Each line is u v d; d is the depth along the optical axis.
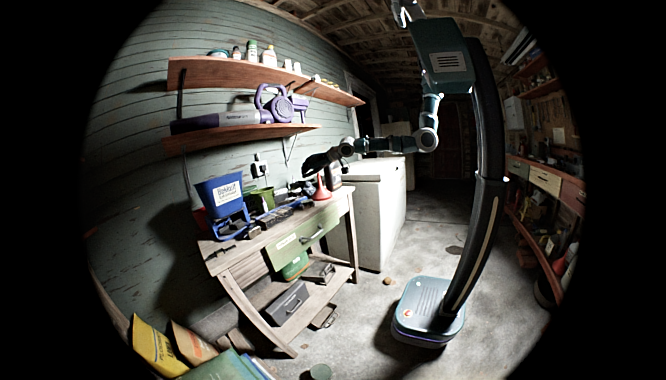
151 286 0.297
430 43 0.224
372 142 0.561
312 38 1.185
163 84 0.324
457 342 0.366
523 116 0.722
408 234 1.614
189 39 0.319
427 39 0.223
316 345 0.609
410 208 2.256
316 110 1.359
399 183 1.402
